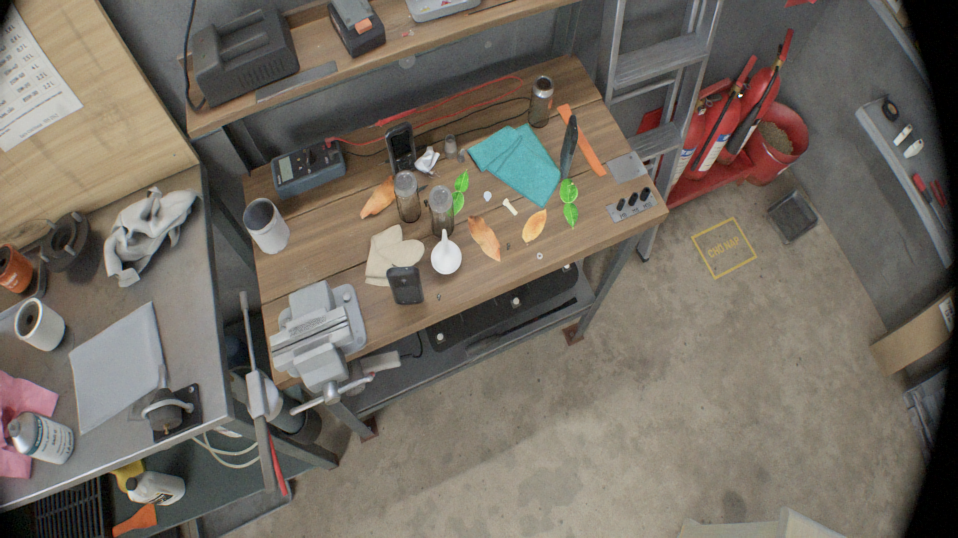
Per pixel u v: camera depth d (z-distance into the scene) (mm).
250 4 830
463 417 1618
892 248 1574
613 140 1075
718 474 1511
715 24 1125
